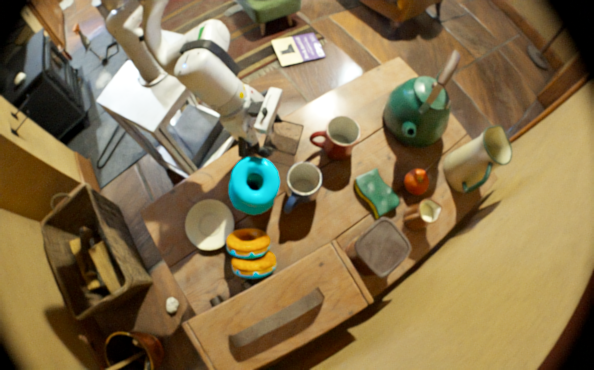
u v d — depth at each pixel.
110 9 0.512
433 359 0.270
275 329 0.454
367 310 0.669
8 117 0.745
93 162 1.519
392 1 1.397
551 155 0.502
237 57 1.704
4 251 0.817
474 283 0.369
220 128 1.371
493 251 0.409
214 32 0.449
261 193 0.573
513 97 1.693
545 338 0.145
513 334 0.192
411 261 0.664
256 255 0.595
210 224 0.681
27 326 0.736
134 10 0.579
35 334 0.759
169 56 0.471
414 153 0.739
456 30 1.859
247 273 0.575
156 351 1.133
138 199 1.466
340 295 0.470
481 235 0.529
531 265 0.265
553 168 0.434
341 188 0.712
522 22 1.887
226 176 0.719
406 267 0.660
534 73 1.798
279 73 1.675
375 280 0.653
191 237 0.662
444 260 0.589
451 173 0.692
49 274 1.111
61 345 0.887
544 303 0.185
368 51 1.741
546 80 1.795
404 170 0.726
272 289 0.473
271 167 0.572
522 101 1.690
